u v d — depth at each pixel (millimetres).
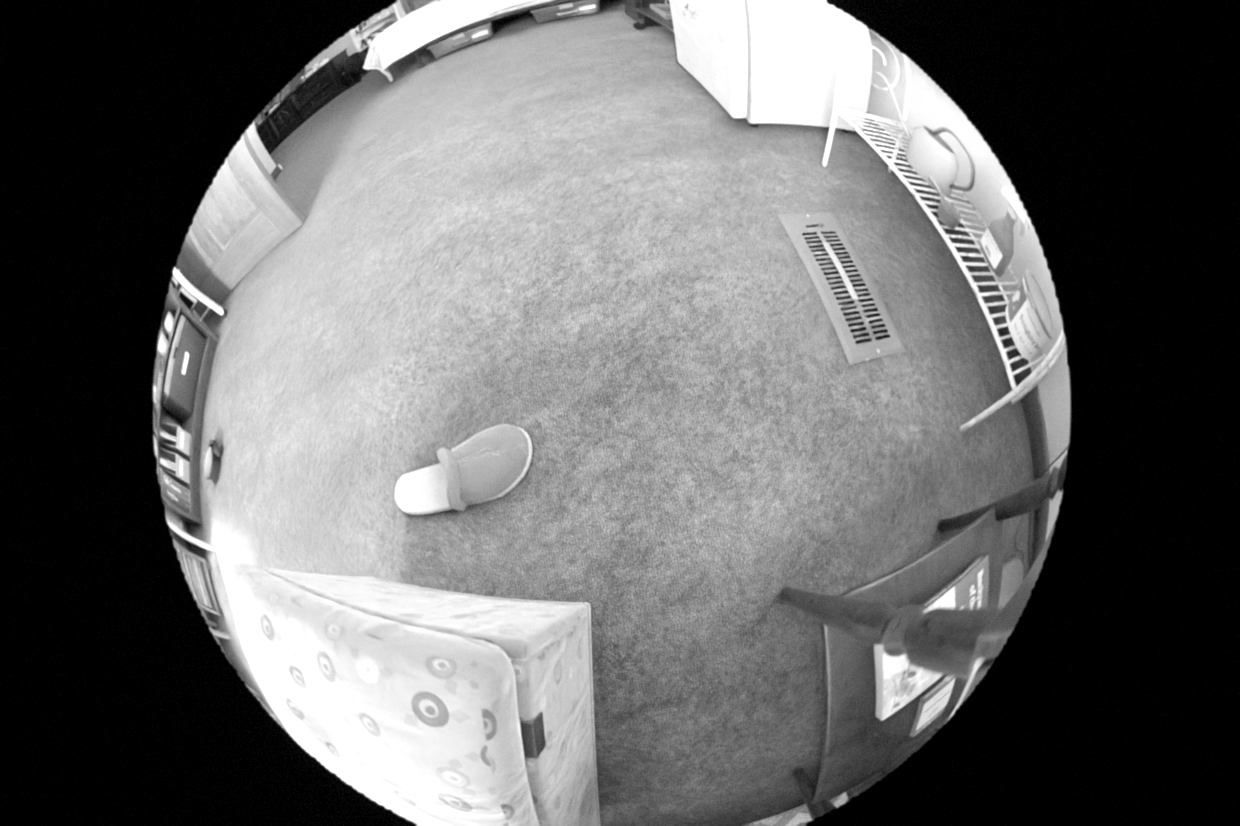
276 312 894
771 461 574
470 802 136
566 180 828
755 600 512
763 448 582
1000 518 301
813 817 148
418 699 173
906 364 584
